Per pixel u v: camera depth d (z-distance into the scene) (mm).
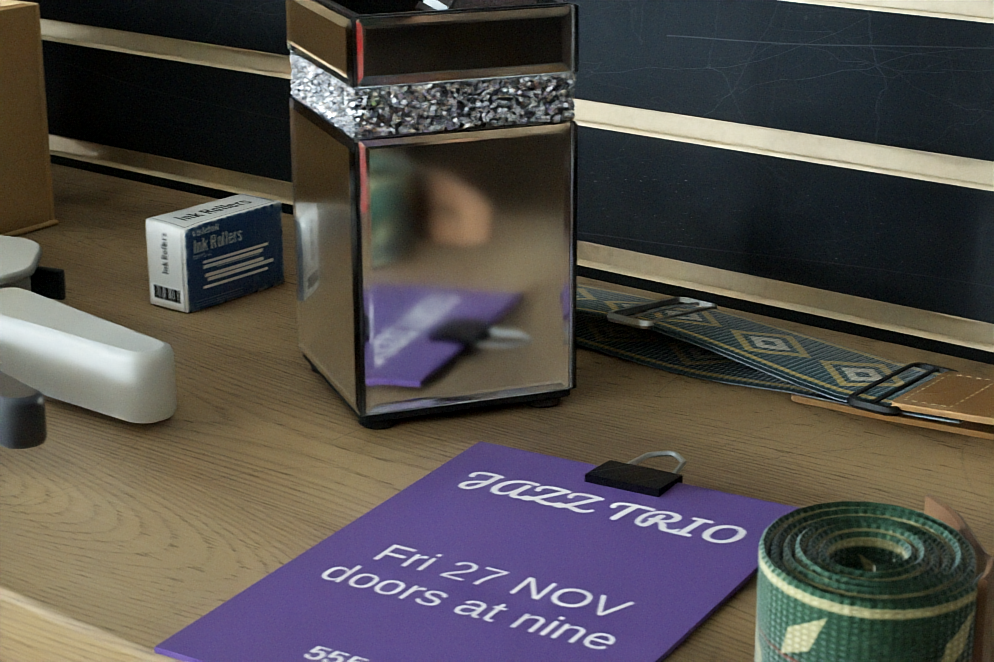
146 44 1289
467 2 856
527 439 858
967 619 602
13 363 904
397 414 868
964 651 604
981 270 946
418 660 660
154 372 857
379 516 769
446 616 690
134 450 848
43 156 1177
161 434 865
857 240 984
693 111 1025
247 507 789
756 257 1023
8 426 819
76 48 1311
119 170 1313
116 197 1258
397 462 834
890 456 838
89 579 727
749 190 1016
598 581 714
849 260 989
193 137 1262
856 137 971
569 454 842
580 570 723
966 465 829
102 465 832
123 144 1305
